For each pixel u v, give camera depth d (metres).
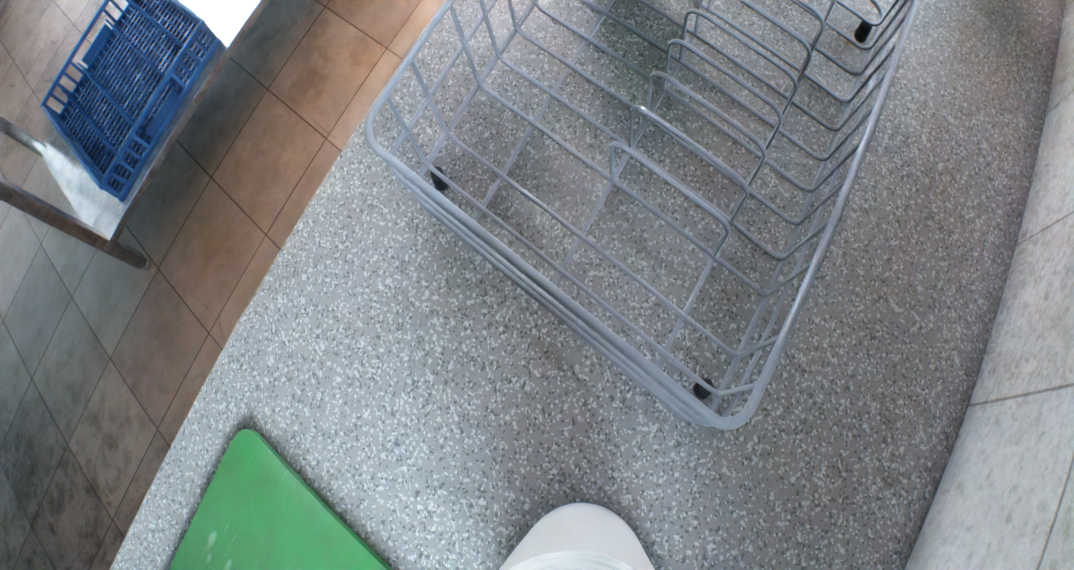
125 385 1.491
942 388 0.420
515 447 0.452
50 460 1.464
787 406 0.434
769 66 0.504
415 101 0.535
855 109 0.419
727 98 0.501
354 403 0.474
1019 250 0.427
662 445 0.439
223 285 1.525
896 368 0.429
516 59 0.533
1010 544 0.284
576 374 0.460
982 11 0.496
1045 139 0.446
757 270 0.462
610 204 0.490
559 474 0.443
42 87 1.842
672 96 0.484
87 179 1.444
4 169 1.776
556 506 0.437
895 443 0.416
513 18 0.499
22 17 1.981
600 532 0.276
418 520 0.446
